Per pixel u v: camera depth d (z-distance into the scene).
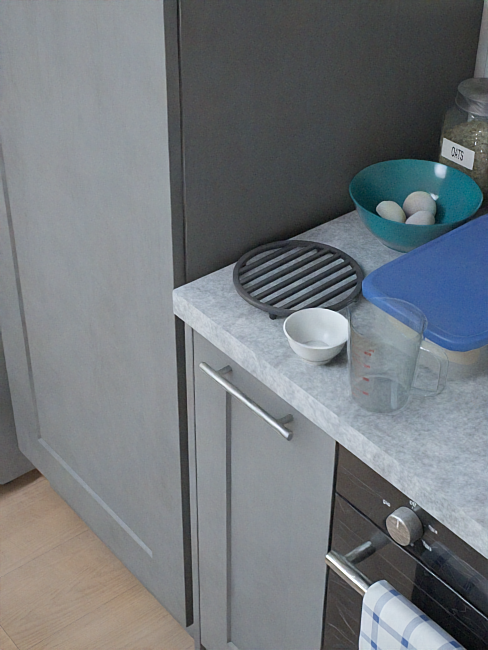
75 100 1.612
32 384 2.186
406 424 1.325
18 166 1.856
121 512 2.077
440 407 1.350
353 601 1.509
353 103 1.628
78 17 1.516
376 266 1.593
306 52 1.518
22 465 2.472
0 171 1.905
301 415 1.435
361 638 1.392
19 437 2.356
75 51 1.557
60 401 2.109
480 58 1.761
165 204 1.506
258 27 1.441
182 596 1.978
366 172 1.666
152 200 1.530
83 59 1.548
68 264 1.846
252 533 1.686
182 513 1.846
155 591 2.072
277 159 1.582
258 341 1.452
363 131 1.672
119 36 1.451
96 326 1.851
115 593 2.274
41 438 2.269
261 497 1.620
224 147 1.505
